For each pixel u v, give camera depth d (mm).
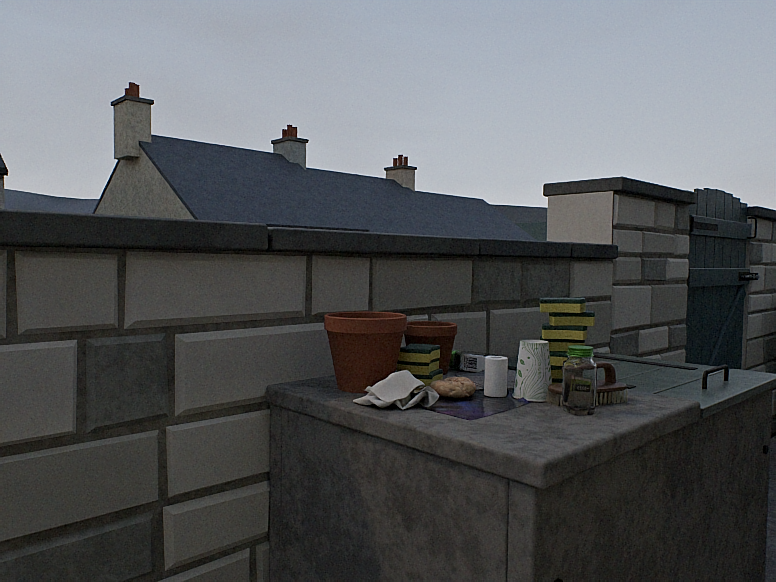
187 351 1191
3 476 987
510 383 1320
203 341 1214
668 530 1166
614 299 2393
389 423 1035
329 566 1178
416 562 1010
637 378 1515
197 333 1216
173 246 1145
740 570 1476
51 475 1036
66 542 1058
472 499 922
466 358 1478
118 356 1105
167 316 1163
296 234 1330
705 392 1359
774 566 2236
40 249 1020
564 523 901
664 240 2684
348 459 1130
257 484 1326
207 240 1189
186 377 1192
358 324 1199
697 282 2974
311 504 1215
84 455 1071
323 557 1191
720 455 1346
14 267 996
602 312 2323
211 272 1221
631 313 2494
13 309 997
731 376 1557
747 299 3532
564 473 856
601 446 927
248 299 1281
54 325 1030
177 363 1189
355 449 1115
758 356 3669
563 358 1251
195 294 1199
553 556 883
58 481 1044
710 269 3085
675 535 1191
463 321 1763
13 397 992
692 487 1241
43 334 1029
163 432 1179
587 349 1069
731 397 1321
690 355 3015
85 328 1070
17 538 1015
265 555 1333
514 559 870
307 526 1227
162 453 1179
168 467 1186
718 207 3192
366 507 1097
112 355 1097
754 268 3548
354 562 1124
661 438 1126
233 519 1277
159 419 1172
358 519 1113
